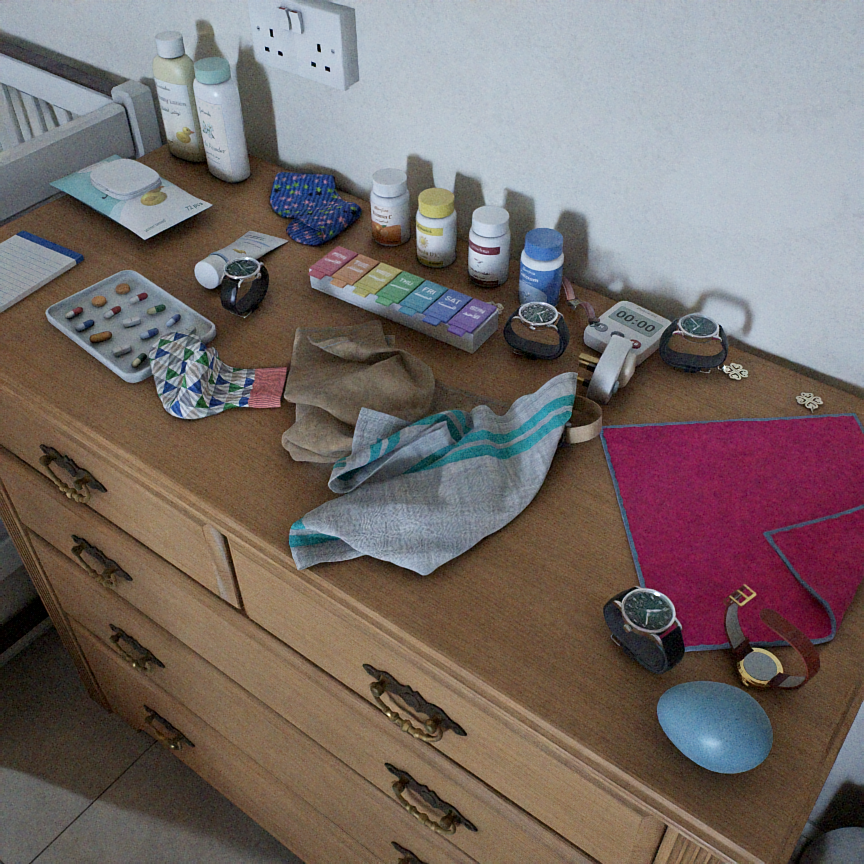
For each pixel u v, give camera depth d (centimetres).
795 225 90.2
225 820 154.7
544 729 69.1
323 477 86.8
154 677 133.9
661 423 91.4
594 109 96.4
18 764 161.8
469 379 96.6
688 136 91.7
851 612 75.8
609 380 90.9
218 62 117.2
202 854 150.8
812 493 84.8
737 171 90.7
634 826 71.7
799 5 78.9
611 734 68.3
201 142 127.3
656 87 90.9
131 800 157.2
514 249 114.0
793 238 91.1
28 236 114.9
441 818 91.8
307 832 131.1
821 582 76.6
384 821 107.7
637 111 93.5
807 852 122.6
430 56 105.2
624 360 92.7
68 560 129.0
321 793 116.5
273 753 119.3
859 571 77.1
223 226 117.8
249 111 129.2
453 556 78.9
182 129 126.1
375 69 111.2
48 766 161.6
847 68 79.4
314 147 125.4
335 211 117.1
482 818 89.3
